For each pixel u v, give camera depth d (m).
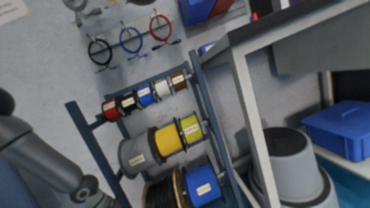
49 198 0.843
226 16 0.816
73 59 0.737
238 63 0.325
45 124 0.770
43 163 0.324
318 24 0.549
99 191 0.418
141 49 0.779
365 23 0.427
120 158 0.603
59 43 0.715
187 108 0.878
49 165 0.331
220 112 0.917
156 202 0.663
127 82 0.798
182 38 0.802
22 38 0.688
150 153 0.592
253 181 0.714
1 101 0.292
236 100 0.920
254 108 0.351
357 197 0.641
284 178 0.556
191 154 0.937
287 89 0.965
